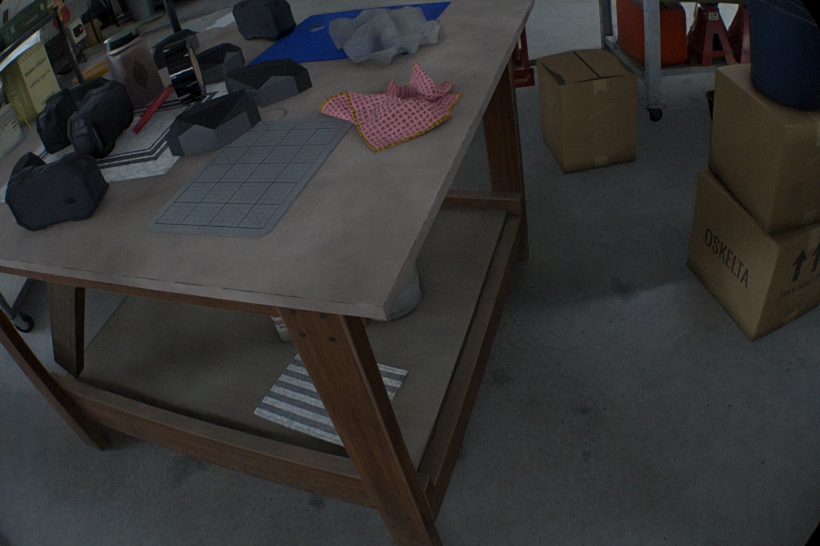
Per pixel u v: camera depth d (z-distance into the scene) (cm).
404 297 135.0
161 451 148.9
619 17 222.2
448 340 129.9
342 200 73.9
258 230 72.2
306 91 104.1
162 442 132.1
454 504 123.9
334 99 90.4
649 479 117.5
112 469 146.3
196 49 146.6
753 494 106.4
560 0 364.1
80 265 76.1
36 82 227.2
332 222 70.7
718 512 106.4
